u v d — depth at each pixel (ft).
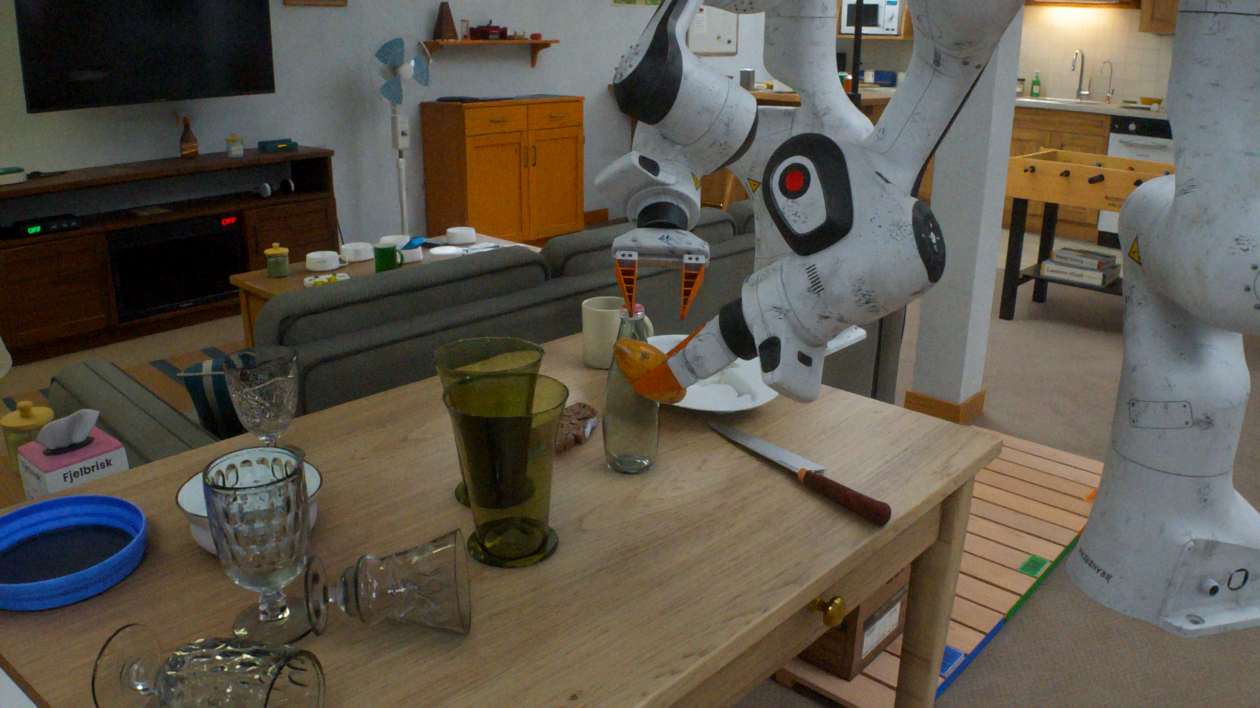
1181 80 2.341
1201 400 2.463
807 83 4.535
